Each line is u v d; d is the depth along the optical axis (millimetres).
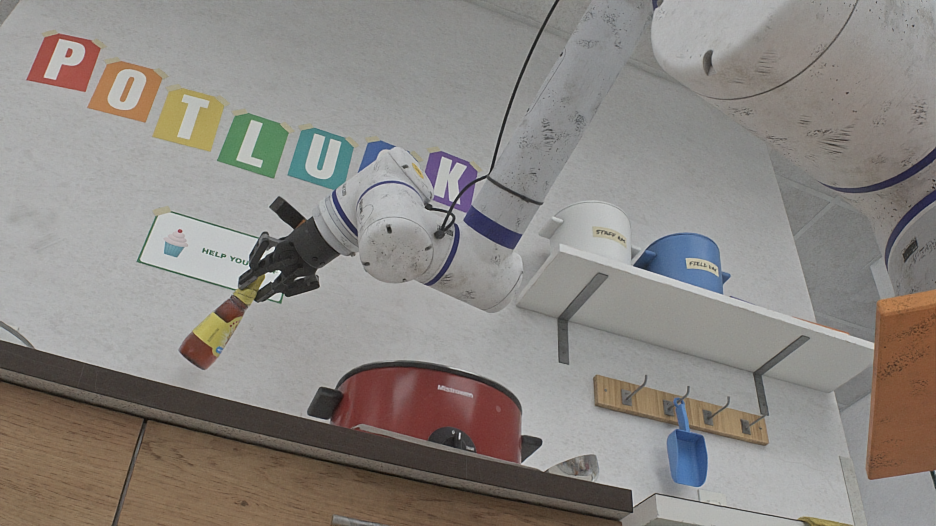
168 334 1371
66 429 803
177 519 795
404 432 1058
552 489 961
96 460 797
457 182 1879
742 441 1739
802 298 2140
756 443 1747
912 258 526
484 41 2276
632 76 2478
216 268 1488
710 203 2231
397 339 1553
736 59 461
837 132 496
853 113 481
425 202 1200
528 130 1103
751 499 1650
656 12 554
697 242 1777
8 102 1521
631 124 2311
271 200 1636
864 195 556
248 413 870
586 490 978
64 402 819
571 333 1735
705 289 1674
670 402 1702
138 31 1777
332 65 1961
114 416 832
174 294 1422
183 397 851
